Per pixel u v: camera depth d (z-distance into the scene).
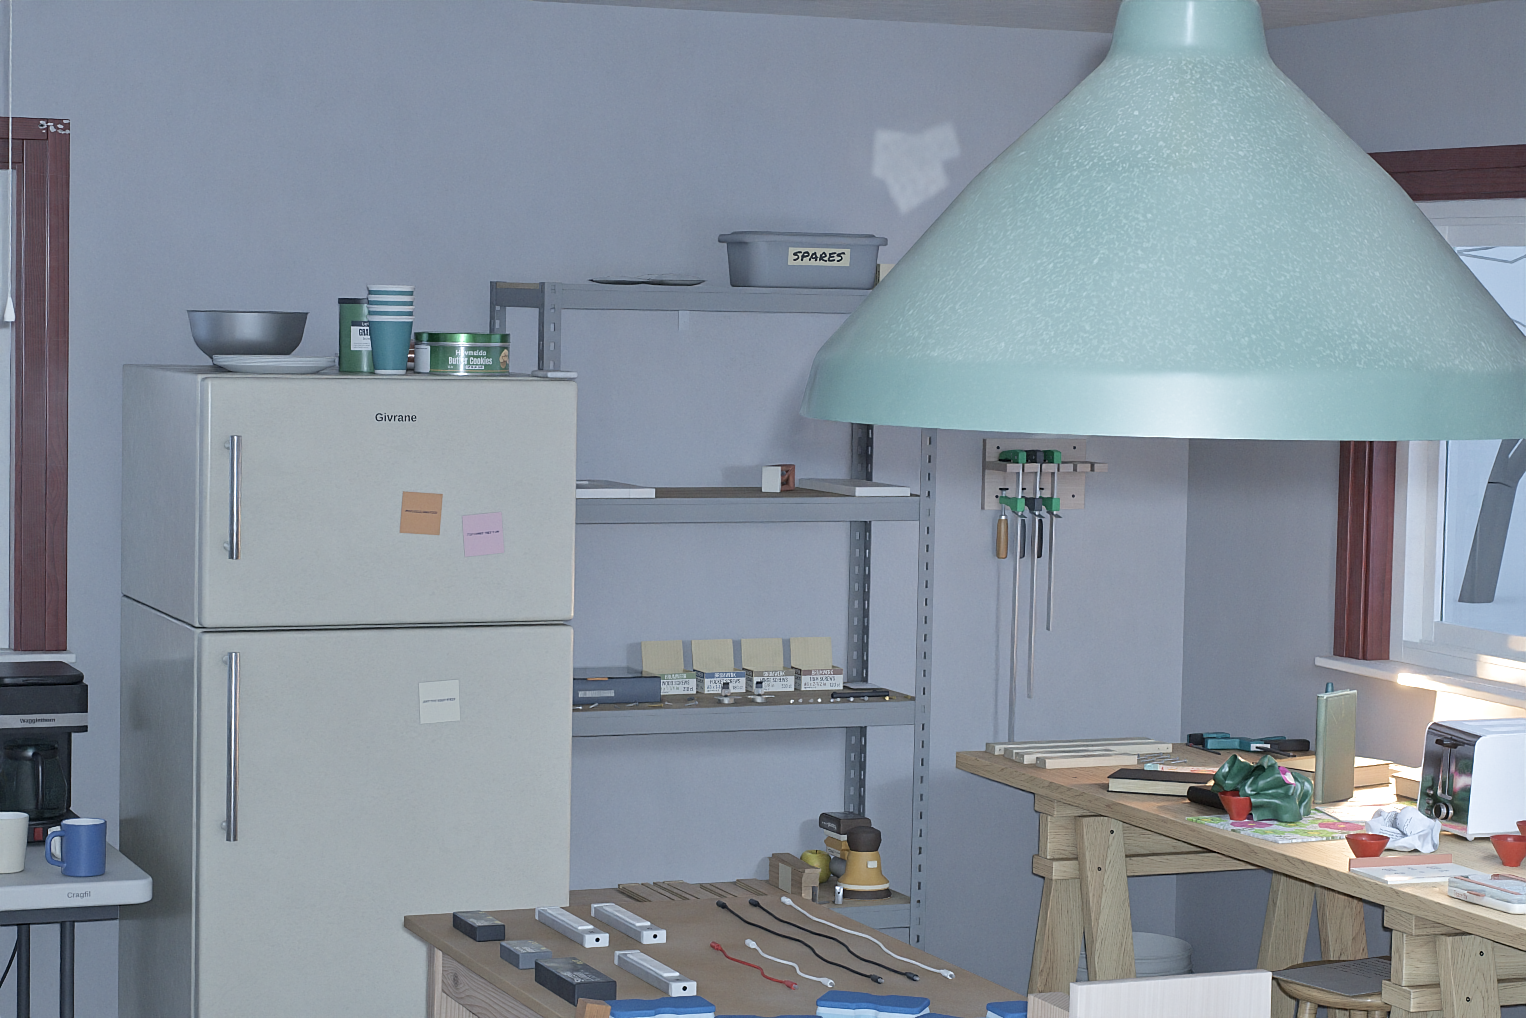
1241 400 1.460
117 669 6.691
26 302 6.558
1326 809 6.198
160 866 6.257
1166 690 7.636
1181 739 7.654
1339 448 7.026
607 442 7.064
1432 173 6.680
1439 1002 5.421
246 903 5.985
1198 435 1.458
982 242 1.559
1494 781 5.896
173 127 6.658
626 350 7.066
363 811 6.058
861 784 7.328
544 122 6.959
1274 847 5.802
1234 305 1.486
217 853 5.958
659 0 6.855
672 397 7.114
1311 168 1.551
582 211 7.005
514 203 6.946
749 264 6.878
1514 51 6.439
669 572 7.140
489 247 6.932
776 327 7.196
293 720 5.995
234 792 5.900
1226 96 1.574
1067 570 7.515
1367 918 6.940
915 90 7.285
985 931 7.498
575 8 6.968
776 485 7.009
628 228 7.048
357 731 6.043
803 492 7.030
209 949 5.964
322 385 5.972
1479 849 5.825
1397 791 6.430
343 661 6.023
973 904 7.482
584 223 7.009
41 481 6.594
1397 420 1.475
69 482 6.627
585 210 7.008
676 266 7.096
